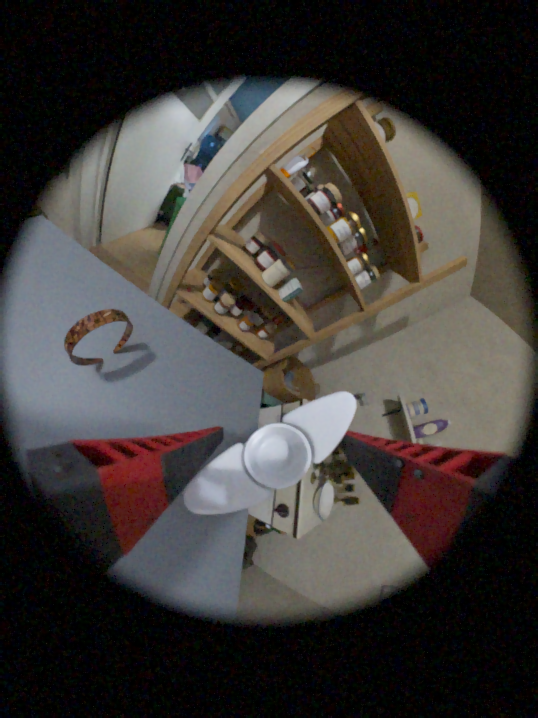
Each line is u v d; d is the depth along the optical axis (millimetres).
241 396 473
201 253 687
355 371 1094
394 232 331
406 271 417
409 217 214
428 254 432
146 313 318
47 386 90
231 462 67
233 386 466
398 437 587
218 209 309
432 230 330
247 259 516
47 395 87
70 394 124
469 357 400
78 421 122
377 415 773
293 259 689
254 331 905
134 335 276
